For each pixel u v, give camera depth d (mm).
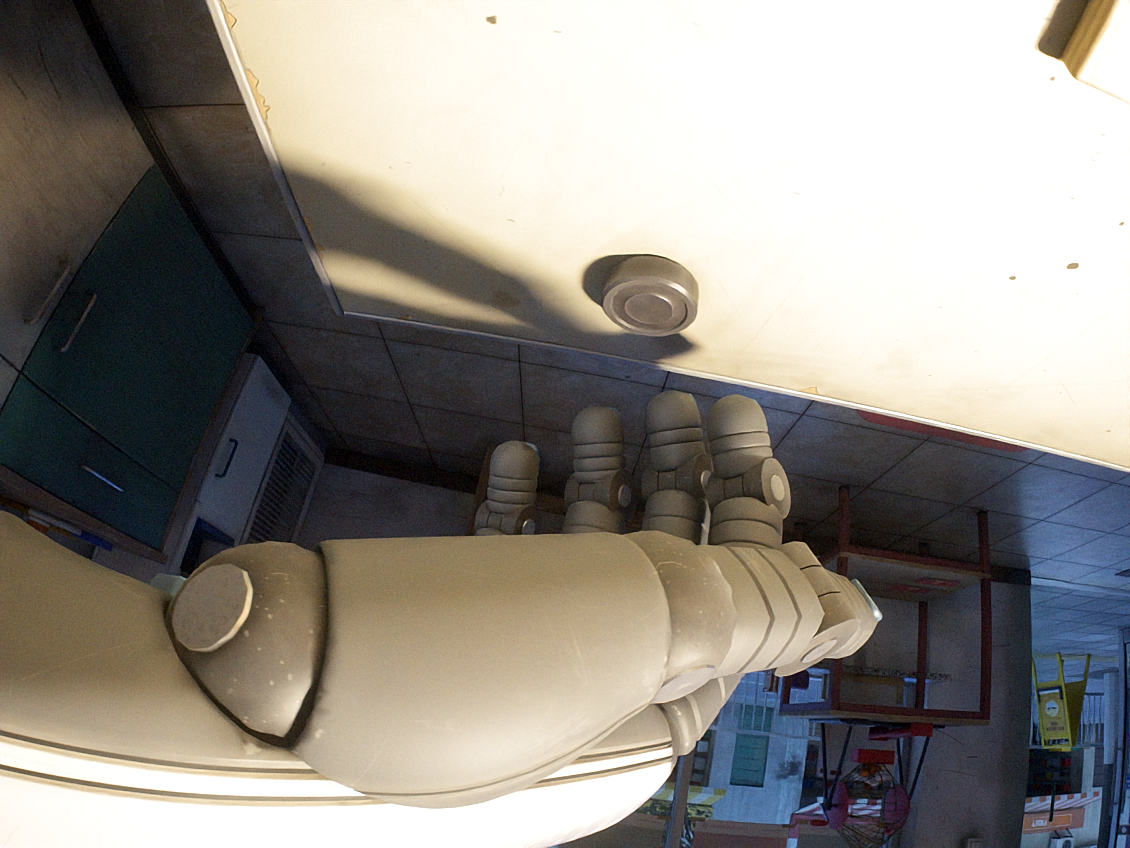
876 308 183
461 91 140
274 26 126
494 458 219
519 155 157
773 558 130
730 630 104
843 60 113
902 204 144
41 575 60
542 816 89
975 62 103
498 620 80
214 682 64
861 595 156
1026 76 101
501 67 133
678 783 2236
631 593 94
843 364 214
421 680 72
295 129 157
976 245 149
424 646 74
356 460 2606
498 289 214
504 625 80
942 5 94
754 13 109
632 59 125
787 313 196
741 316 202
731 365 230
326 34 128
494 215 180
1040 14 87
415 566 82
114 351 1087
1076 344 171
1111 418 201
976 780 2101
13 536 63
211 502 1685
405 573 80
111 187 964
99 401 1068
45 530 1161
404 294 226
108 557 1519
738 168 148
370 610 74
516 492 217
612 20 117
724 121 136
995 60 101
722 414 193
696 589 100
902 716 1692
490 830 82
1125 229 125
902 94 116
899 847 2083
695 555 106
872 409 236
